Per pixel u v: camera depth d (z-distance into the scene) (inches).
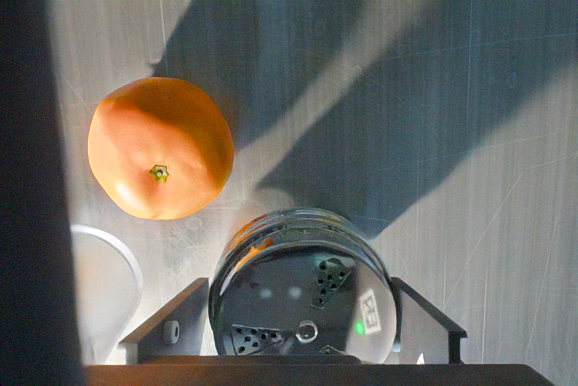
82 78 9.15
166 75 9.25
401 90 9.62
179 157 7.78
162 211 8.19
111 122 7.55
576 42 9.66
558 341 11.06
